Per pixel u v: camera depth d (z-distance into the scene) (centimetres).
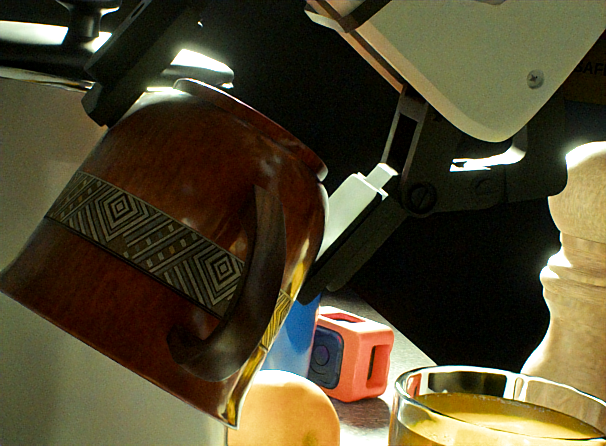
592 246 60.8
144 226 34.3
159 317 33.9
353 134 277.9
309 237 36.3
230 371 32.3
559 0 37.0
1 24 47.5
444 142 38.7
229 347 31.9
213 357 31.9
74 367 44.3
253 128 35.6
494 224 289.0
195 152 34.7
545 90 37.6
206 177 34.6
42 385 44.1
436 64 36.6
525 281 293.3
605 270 60.8
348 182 41.0
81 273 34.2
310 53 272.5
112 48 36.6
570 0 37.1
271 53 270.7
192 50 266.9
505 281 292.2
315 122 275.5
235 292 32.2
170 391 33.8
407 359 99.2
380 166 40.4
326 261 38.5
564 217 61.1
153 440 46.3
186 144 34.8
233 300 32.1
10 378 44.1
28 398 44.1
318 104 274.9
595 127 290.0
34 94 43.4
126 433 45.5
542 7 36.9
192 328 34.2
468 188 39.8
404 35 36.2
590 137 290.2
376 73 276.5
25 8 258.0
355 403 86.4
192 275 34.2
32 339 44.0
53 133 43.3
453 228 287.0
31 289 34.4
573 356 61.7
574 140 289.5
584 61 275.3
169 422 46.7
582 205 60.1
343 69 274.7
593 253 60.9
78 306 33.8
